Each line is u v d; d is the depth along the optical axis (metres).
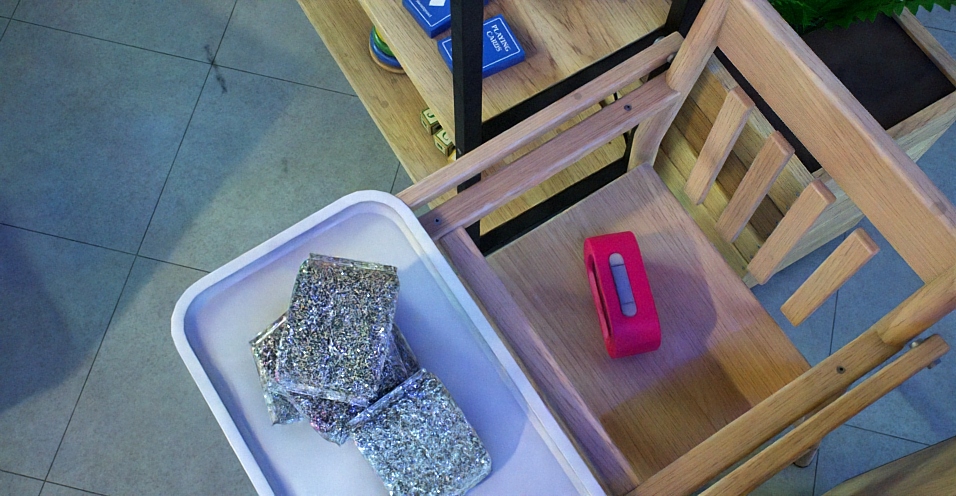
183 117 1.891
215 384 0.955
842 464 1.656
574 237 1.200
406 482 0.882
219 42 1.949
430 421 0.880
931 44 1.365
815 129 0.939
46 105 1.900
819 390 0.968
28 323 1.747
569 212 1.211
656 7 1.327
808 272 1.776
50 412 1.692
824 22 1.389
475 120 1.187
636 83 1.583
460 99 1.138
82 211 1.823
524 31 1.315
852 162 0.916
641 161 1.259
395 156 1.860
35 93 1.910
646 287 1.105
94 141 1.873
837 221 1.620
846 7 1.343
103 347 1.731
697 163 1.147
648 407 1.126
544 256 1.191
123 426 1.682
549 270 1.185
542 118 1.049
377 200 1.013
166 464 1.660
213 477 1.652
